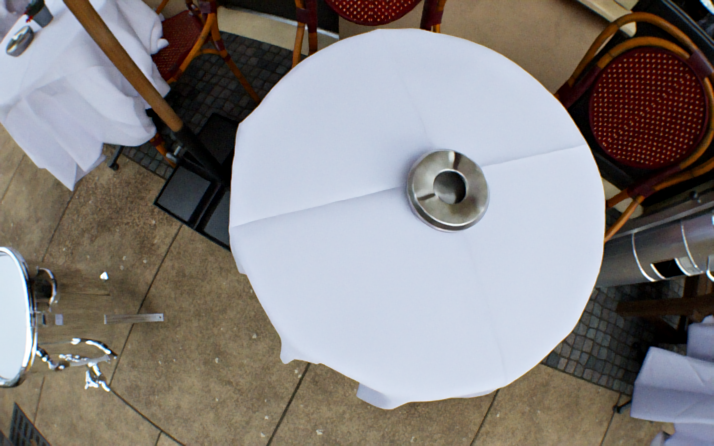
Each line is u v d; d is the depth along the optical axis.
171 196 0.996
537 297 0.391
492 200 0.425
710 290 0.716
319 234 0.398
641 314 0.981
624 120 0.584
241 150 0.421
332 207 0.409
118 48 0.400
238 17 1.443
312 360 0.365
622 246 0.790
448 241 0.405
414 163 0.395
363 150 0.433
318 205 0.409
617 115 0.591
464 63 0.491
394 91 0.464
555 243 0.413
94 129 0.724
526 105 0.476
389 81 0.469
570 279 0.398
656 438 0.777
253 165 0.416
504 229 0.414
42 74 0.467
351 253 0.395
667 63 0.420
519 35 0.804
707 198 0.458
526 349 0.368
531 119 0.469
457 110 0.462
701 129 0.414
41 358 0.456
